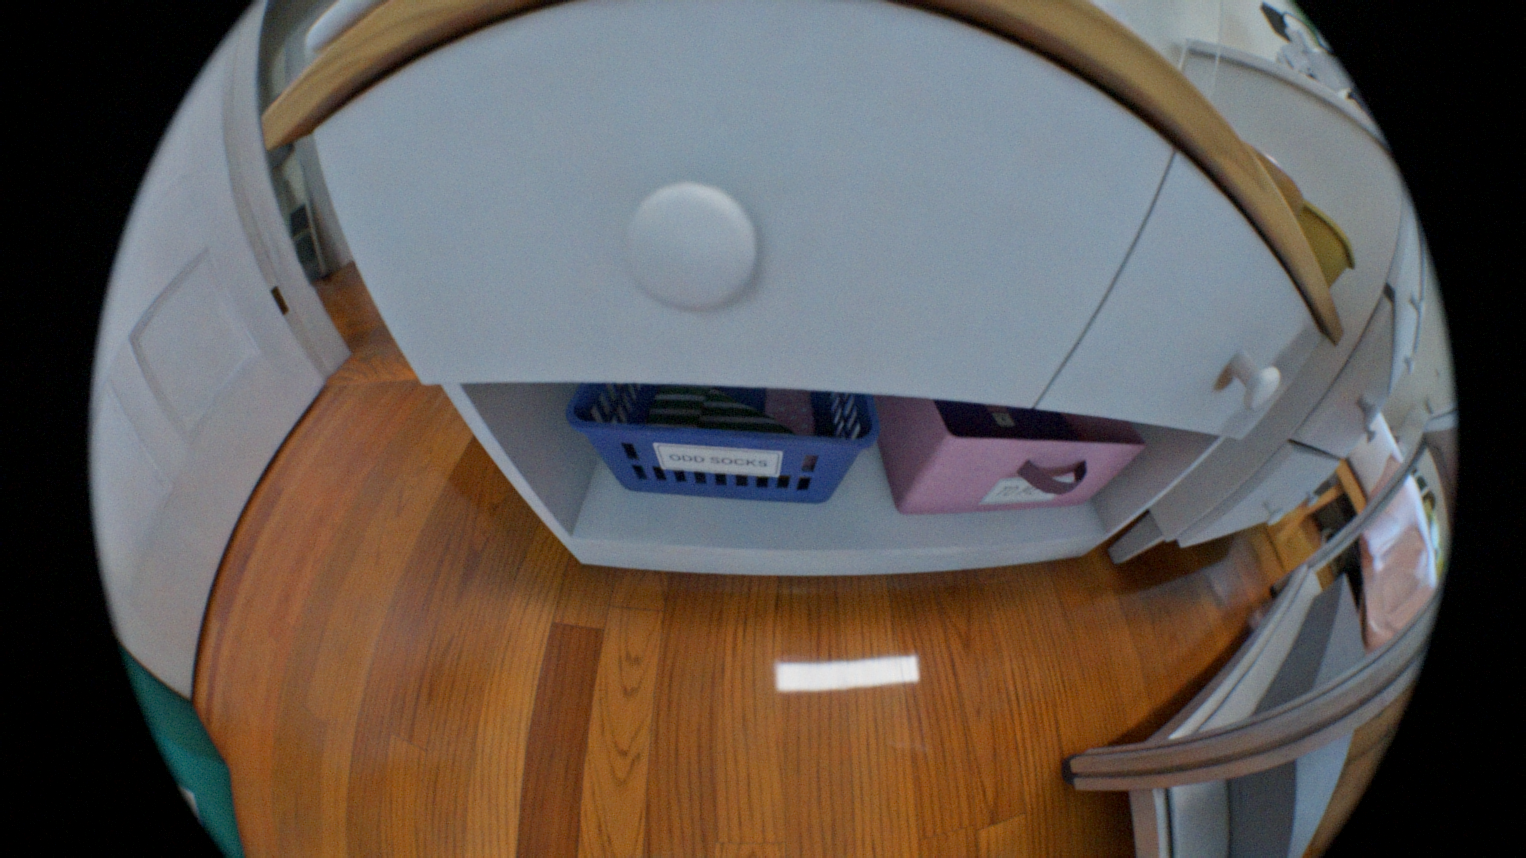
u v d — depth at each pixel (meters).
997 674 0.349
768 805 0.258
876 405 0.484
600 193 0.101
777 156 0.096
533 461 0.282
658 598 0.395
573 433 0.358
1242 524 0.313
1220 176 0.059
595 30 0.059
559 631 0.352
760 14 0.061
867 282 0.131
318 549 0.330
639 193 0.103
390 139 0.064
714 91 0.079
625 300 0.134
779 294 0.135
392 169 0.073
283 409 0.434
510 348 0.148
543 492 0.300
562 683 0.315
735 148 0.093
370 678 0.248
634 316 0.140
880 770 0.284
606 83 0.073
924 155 0.093
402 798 0.169
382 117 0.055
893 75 0.074
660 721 0.306
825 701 0.333
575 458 0.365
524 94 0.070
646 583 0.406
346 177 0.066
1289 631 0.181
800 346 0.154
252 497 0.330
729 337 0.150
